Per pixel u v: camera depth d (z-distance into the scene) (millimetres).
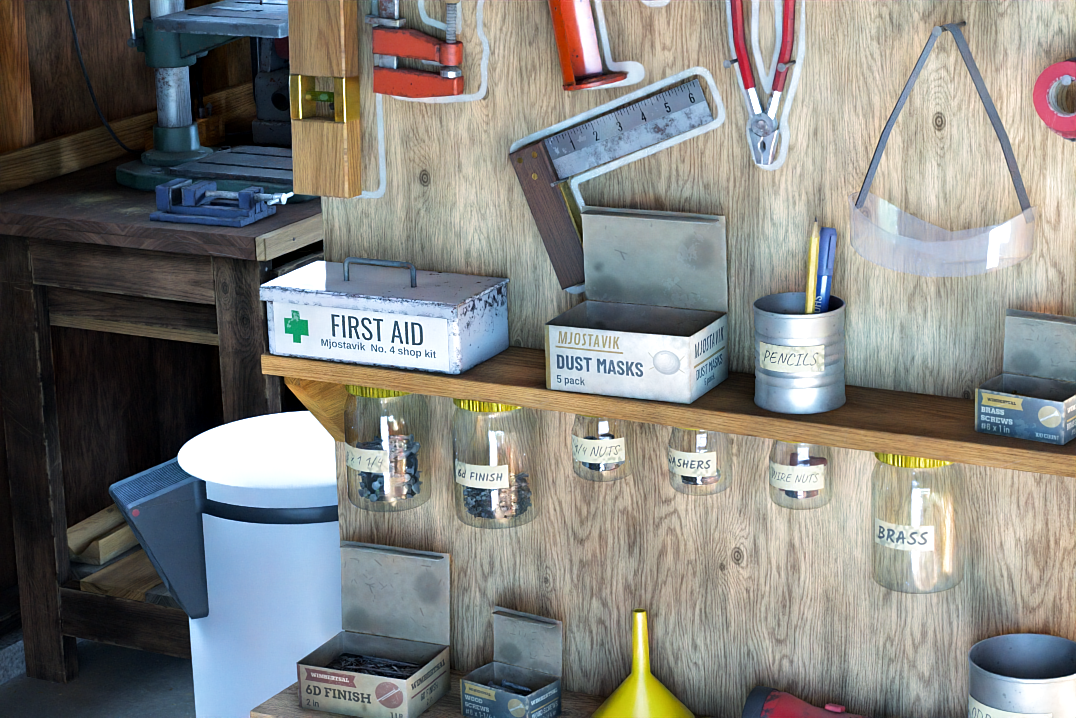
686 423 2310
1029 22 2196
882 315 2324
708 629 2487
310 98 2515
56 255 4511
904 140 2274
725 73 2339
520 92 2442
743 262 2376
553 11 2345
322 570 3583
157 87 4674
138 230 4375
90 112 5005
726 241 2379
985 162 2245
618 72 2389
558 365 2360
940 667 2381
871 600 2398
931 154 2266
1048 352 2219
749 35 2319
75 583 4706
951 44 2233
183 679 4751
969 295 2281
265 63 4933
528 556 2563
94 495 5132
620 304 2414
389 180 2534
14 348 4606
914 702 2403
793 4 2282
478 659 2622
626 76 2361
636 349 2322
